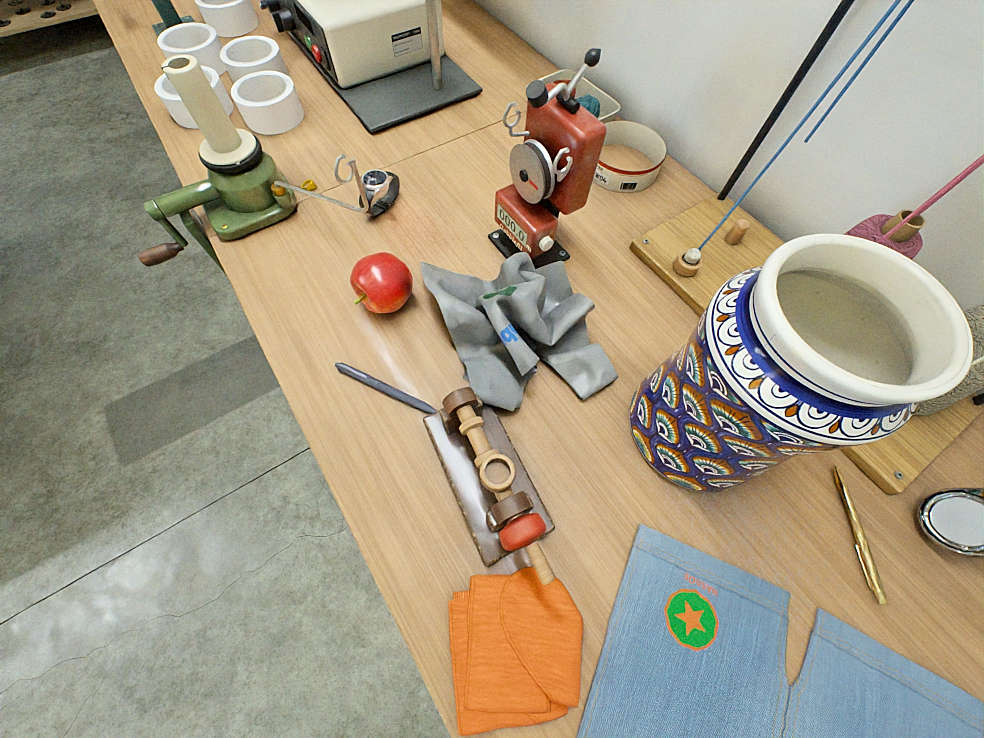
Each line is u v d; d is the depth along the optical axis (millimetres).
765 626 400
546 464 468
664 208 656
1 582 1144
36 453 1305
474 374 475
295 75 793
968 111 412
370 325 545
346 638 1106
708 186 687
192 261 1663
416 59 778
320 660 1083
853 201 529
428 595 407
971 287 475
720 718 367
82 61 2260
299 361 519
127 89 2158
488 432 463
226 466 1302
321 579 1167
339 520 1239
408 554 423
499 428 465
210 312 1556
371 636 1110
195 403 1393
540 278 486
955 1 386
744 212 632
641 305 571
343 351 527
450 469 443
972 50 392
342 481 454
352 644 1101
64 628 1101
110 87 2162
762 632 397
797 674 386
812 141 534
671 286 580
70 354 1463
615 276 592
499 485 354
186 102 488
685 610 404
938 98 425
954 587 422
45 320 1523
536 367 506
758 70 546
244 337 1512
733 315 306
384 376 512
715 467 392
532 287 469
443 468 451
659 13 616
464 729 354
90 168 1887
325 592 1153
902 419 279
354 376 502
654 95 688
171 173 1886
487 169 687
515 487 436
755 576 419
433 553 424
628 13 656
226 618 1120
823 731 362
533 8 812
